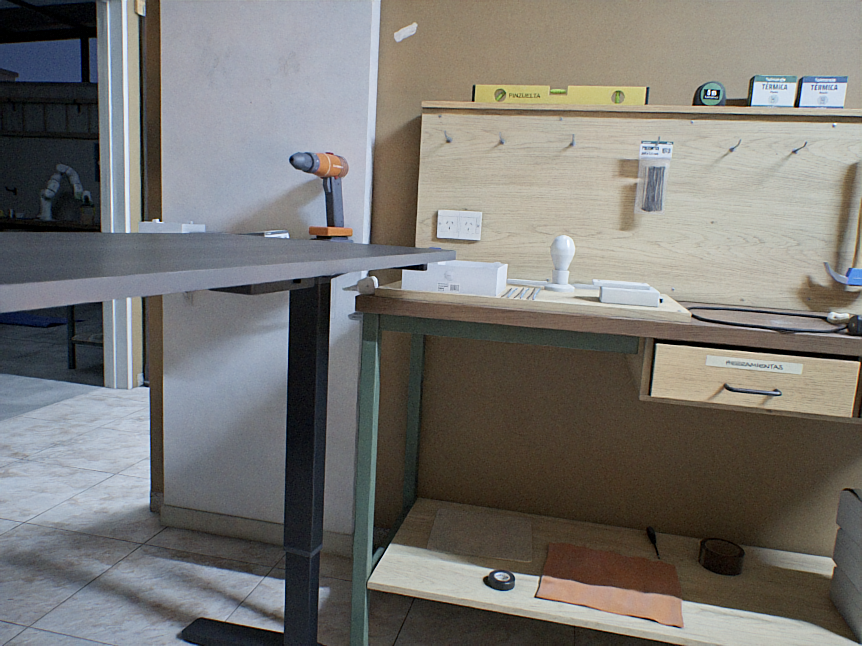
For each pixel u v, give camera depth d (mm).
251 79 1857
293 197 1879
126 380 3646
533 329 1349
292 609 1456
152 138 2026
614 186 1656
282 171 1875
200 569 1879
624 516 1869
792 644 1358
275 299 1935
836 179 1546
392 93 1845
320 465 1412
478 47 1777
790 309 1607
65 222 6678
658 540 1785
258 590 1792
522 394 1884
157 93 2001
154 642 1554
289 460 1404
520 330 1355
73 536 2023
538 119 1674
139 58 3499
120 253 732
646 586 1545
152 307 2109
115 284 502
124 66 3393
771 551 1759
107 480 2445
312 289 1332
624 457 1846
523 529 1796
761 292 1616
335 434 1953
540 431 1888
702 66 1665
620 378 1818
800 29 1606
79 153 7184
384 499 2025
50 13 6667
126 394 3560
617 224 1667
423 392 1949
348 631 1637
